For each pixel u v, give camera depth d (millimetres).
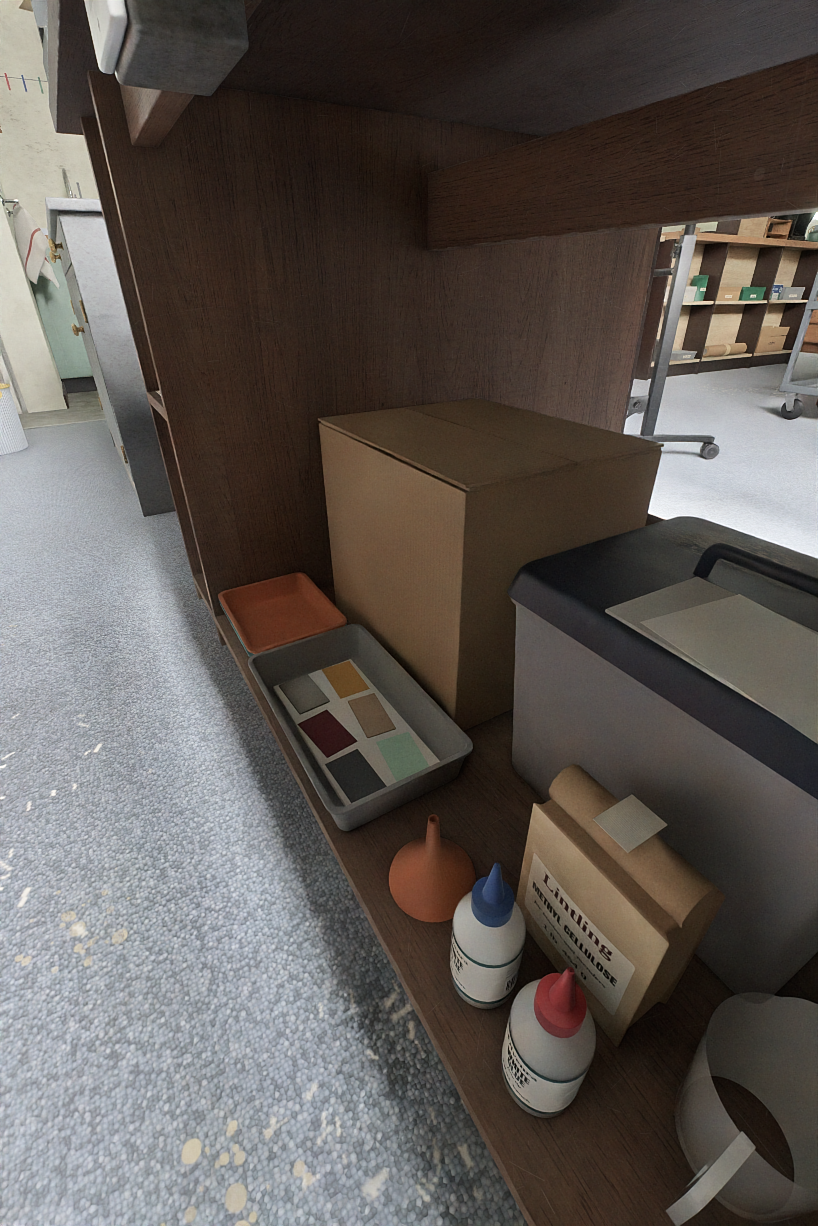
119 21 254
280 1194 377
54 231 1512
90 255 1225
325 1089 429
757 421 2558
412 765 628
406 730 678
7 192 3391
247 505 882
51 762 737
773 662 363
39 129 3335
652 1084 379
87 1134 405
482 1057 395
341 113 703
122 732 787
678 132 481
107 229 784
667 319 1762
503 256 914
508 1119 364
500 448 626
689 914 317
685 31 502
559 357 1075
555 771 552
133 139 596
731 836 377
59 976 503
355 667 793
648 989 355
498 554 576
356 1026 467
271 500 900
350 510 778
